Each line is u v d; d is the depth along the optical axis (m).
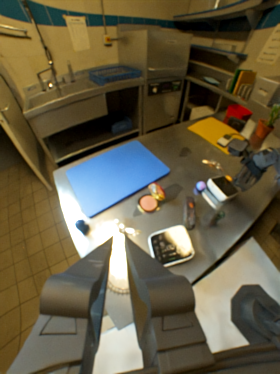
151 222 0.510
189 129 0.860
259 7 1.111
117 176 0.611
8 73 1.158
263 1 1.071
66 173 0.620
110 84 1.372
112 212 0.530
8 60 1.104
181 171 0.653
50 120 1.293
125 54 1.517
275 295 0.451
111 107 2.241
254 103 1.110
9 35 1.032
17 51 1.097
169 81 1.657
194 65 1.980
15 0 0.973
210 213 0.530
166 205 0.550
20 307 0.920
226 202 0.559
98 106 1.486
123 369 0.341
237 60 1.394
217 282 0.506
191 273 0.409
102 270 0.071
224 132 0.863
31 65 1.214
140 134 2.158
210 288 0.494
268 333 0.338
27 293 0.989
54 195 1.620
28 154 1.231
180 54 1.402
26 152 1.188
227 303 0.453
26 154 1.168
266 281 0.486
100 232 0.485
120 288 0.382
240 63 1.419
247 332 0.384
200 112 2.096
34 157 1.415
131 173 0.622
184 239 0.428
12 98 1.222
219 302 0.459
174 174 0.641
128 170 0.632
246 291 0.465
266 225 1.407
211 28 1.457
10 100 1.135
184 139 0.797
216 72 1.753
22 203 1.540
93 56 1.506
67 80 1.561
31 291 1.004
